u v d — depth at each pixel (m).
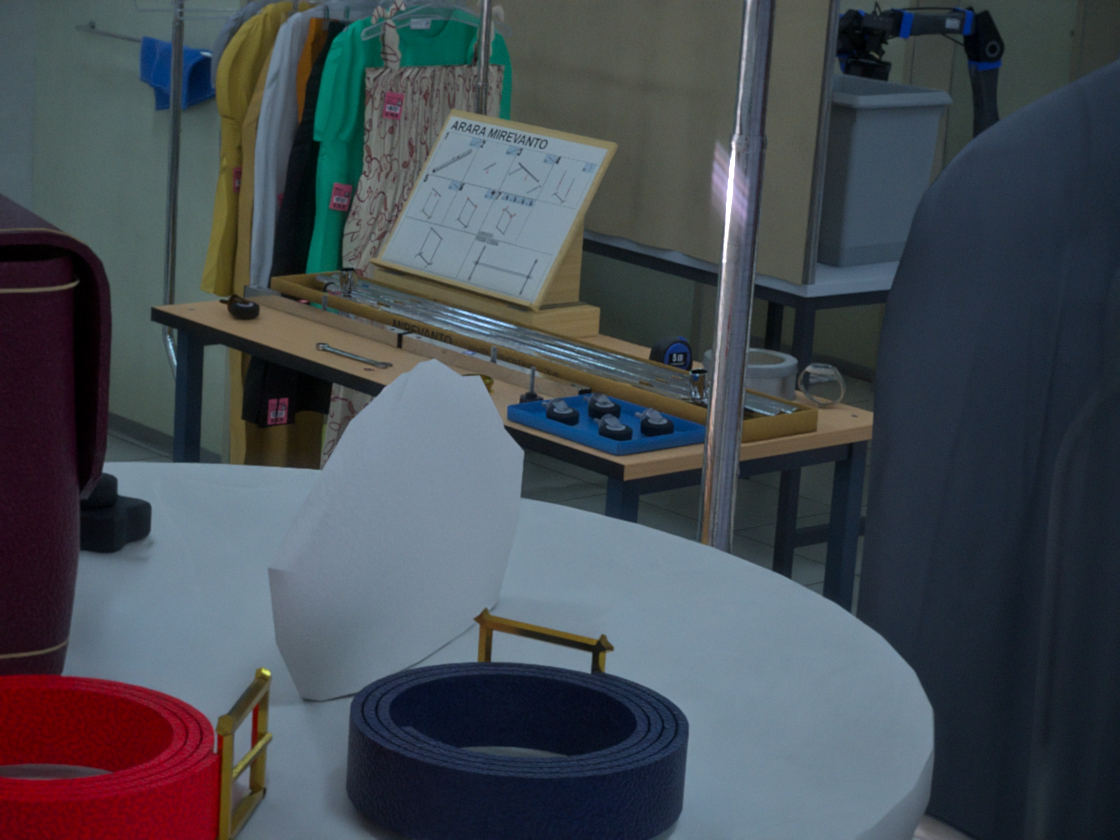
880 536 1.395
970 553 1.429
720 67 5.615
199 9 6.506
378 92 5.199
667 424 3.982
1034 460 1.439
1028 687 1.475
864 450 4.246
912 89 5.861
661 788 0.651
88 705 0.668
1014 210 1.382
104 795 0.602
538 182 4.720
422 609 0.768
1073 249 1.421
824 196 5.706
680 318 7.643
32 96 7.099
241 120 5.414
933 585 1.421
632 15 5.807
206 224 6.580
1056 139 1.399
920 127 5.766
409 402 0.761
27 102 7.093
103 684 0.673
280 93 5.327
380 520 0.740
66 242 0.704
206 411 6.665
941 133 7.981
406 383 0.765
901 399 1.380
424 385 0.771
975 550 1.430
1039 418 1.434
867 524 1.389
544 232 4.659
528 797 0.631
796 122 5.471
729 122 5.601
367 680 0.750
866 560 1.395
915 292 1.363
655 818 0.651
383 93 5.207
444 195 4.864
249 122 5.371
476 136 4.875
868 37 6.145
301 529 0.722
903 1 7.931
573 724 0.700
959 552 1.424
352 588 0.732
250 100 5.409
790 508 5.629
